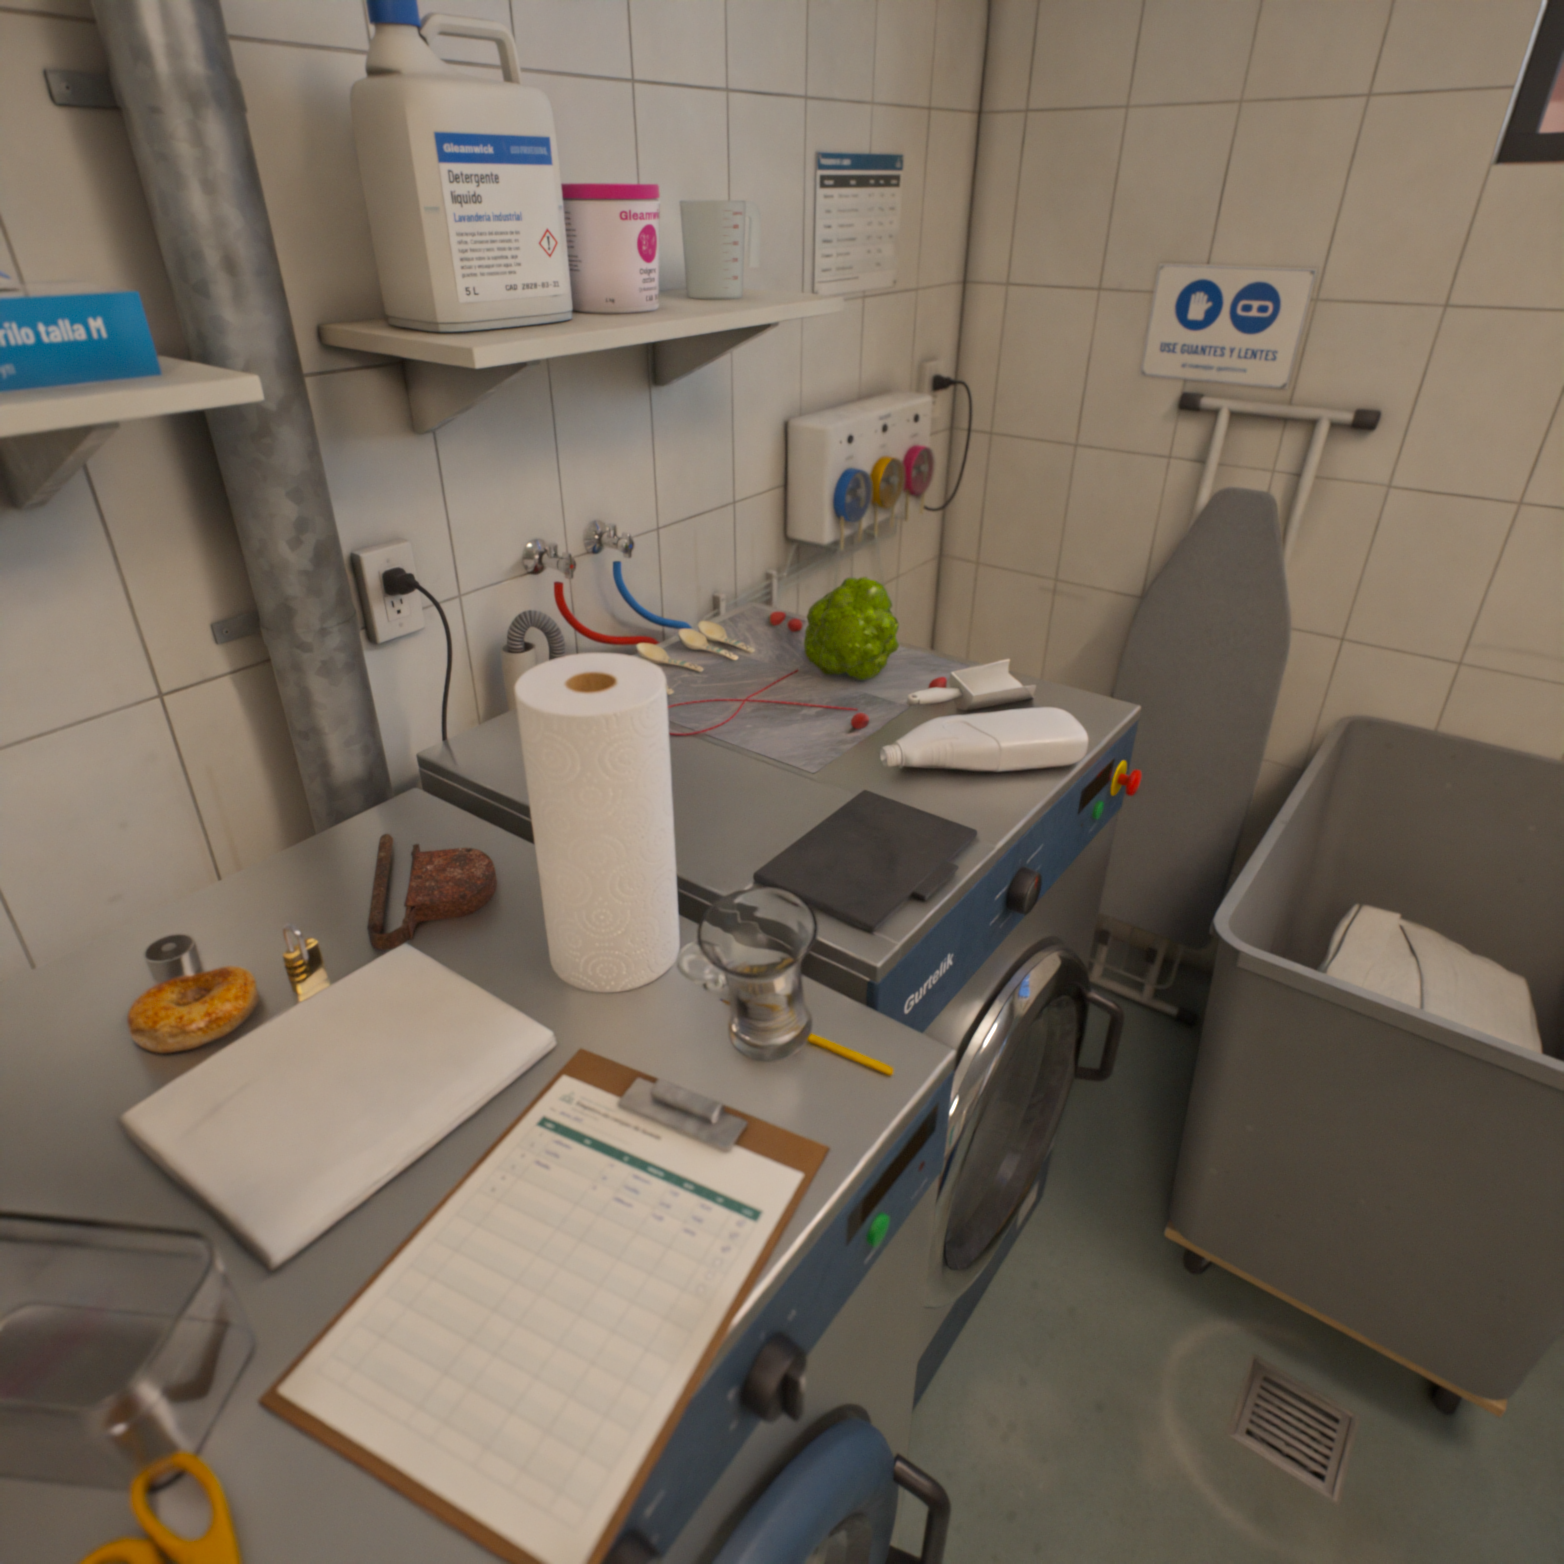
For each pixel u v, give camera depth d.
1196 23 1.845
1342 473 1.977
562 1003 0.930
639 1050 0.880
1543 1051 2.084
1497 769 1.958
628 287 1.266
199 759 1.204
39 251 0.952
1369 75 1.738
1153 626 2.167
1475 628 1.952
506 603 1.498
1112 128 1.981
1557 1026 2.053
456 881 1.054
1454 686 2.009
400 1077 0.836
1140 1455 1.617
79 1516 0.582
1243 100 1.848
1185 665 2.151
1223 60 1.843
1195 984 2.545
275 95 1.067
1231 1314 1.815
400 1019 0.893
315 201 1.127
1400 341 1.848
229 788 1.244
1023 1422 1.656
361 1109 0.807
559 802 0.847
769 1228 0.728
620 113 1.408
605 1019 0.912
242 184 0.965
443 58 1.194
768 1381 0.705
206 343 1.006
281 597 1.129
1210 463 2.066
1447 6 1.654
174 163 0.933
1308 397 1.962
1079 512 2.305
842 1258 0.801
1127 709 1.451
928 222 2.078
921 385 2.227
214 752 1.216
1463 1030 1.308
